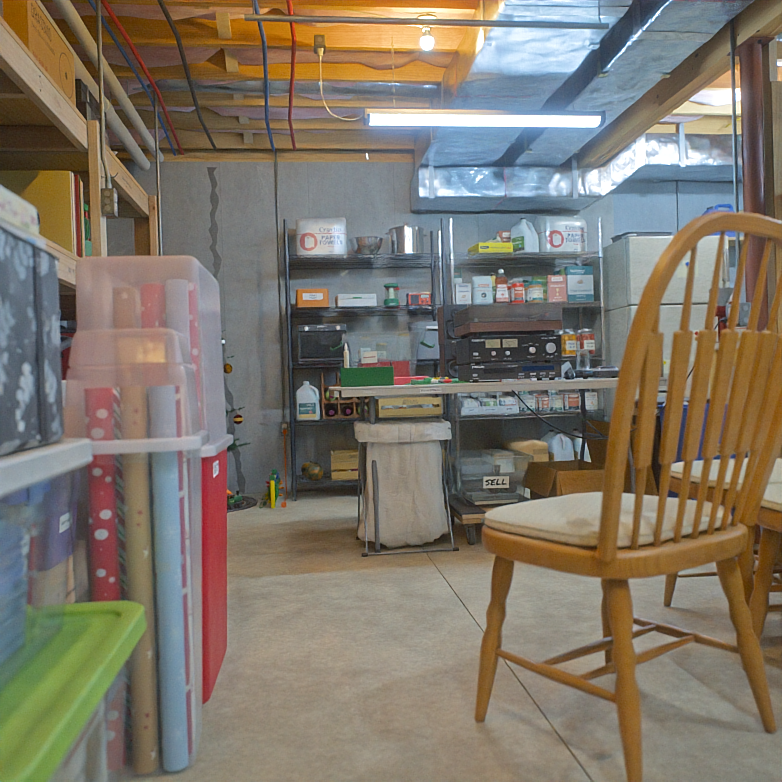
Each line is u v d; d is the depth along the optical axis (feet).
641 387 4.318
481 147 15.357
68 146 9.734
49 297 4.118
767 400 5.090
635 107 14.307
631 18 10.694
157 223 13.749
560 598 8.596
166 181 17.427
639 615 7.904
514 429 18.446
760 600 6.218
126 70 13.227
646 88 12.495
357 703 5.962
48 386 4.052
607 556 4.496
